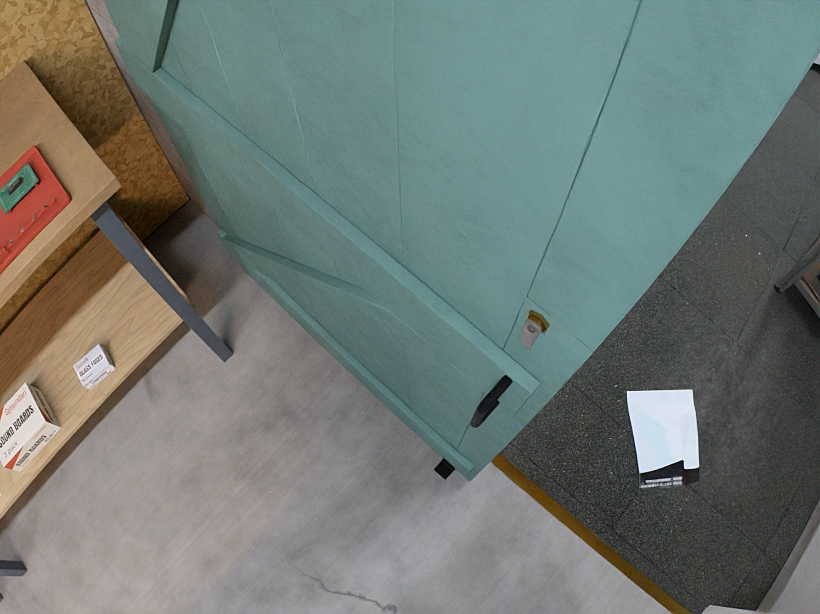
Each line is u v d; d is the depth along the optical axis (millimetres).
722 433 1549
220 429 1561
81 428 1547
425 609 1370
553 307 457
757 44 169
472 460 1229
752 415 1568
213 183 1130
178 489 1487
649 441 1531
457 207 455
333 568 1414
